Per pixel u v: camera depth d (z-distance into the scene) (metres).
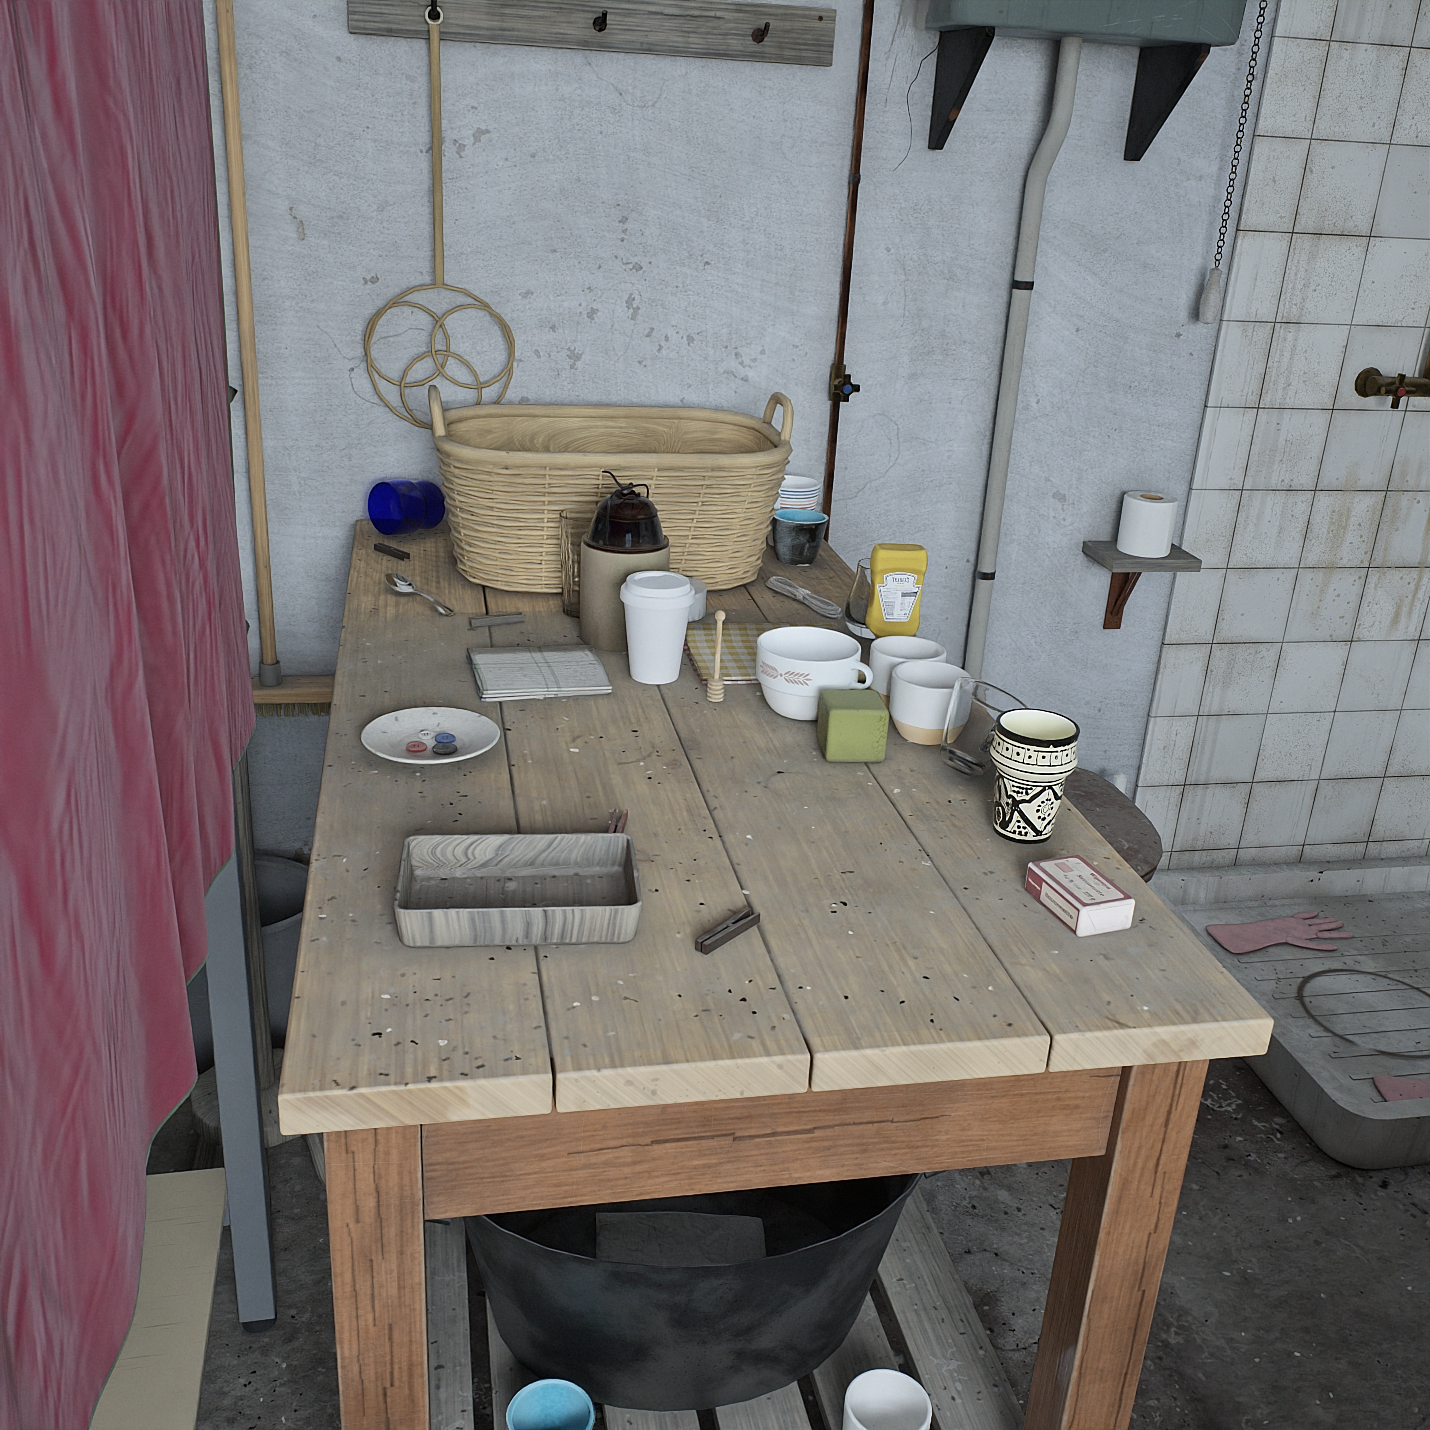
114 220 0.830
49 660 0.627
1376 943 2.817
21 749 0.598
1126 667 2.733
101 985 0.715
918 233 2.339
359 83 2.094
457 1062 1.023
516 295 2.250
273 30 2.047
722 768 1.512
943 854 1.359
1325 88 2.368
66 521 0.666
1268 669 2.783
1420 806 2.988
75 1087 0.670
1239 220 2.432
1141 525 2.505
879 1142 1.164
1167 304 2.472
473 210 2.190
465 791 1.427
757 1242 1.727
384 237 2.179
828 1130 1.149
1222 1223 2.124
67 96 0.706
